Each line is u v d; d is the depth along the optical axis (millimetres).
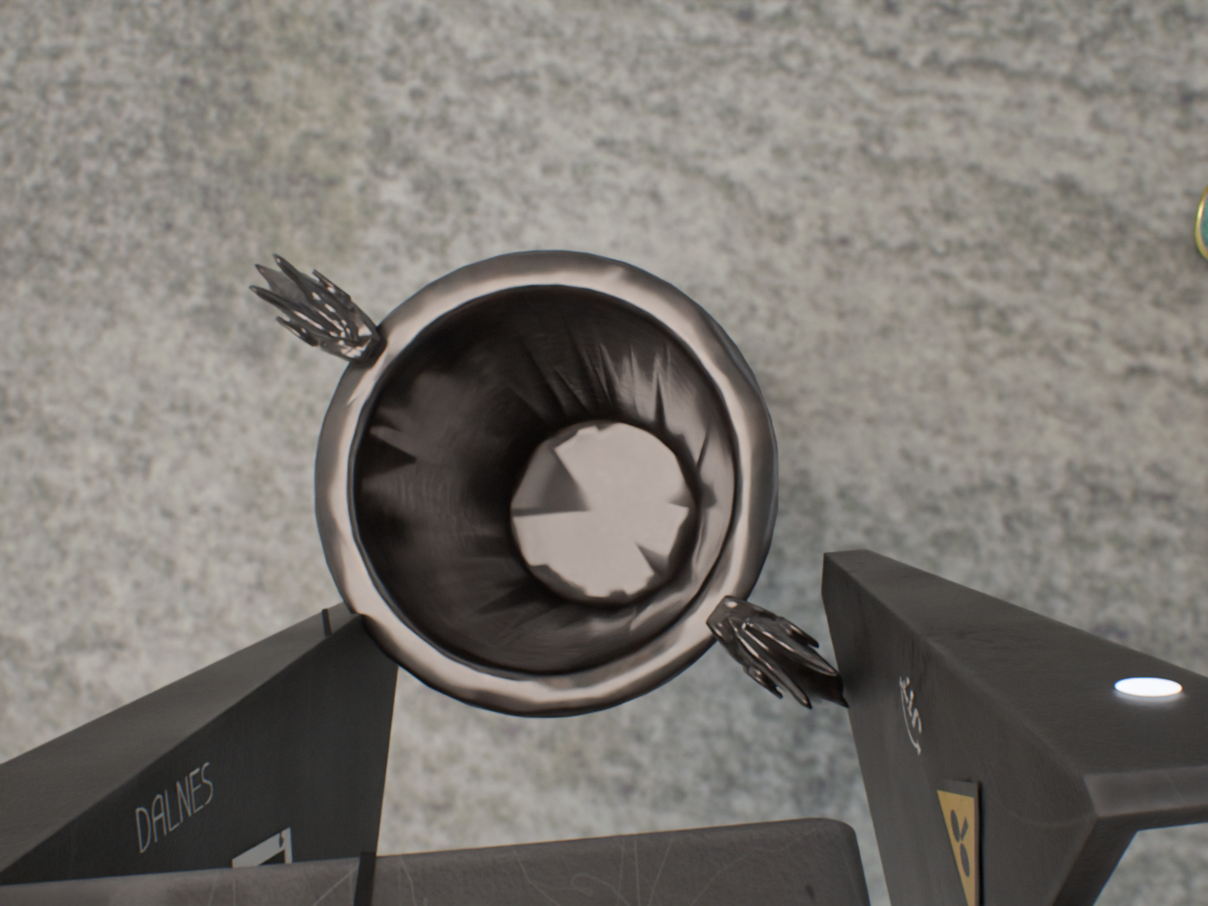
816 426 280
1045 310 279
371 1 298
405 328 148
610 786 275
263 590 285
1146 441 274
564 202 289
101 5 303
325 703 126
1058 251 280
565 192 289
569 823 274
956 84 285
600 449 251
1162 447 274
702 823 272
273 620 284
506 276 148
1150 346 276
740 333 283
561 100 292
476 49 295
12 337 296
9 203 299
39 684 286
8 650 288
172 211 296
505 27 295
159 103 299
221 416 290
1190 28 283
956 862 93
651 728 275
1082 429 275
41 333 295
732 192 286
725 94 289
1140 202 279
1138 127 281
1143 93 282
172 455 290
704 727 275
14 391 294
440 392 171
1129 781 61
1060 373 277
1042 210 281
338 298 146
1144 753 64
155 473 290
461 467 203
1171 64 282
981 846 85
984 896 86
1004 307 279
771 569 277
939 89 285
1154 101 282
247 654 125
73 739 94
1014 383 277
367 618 145
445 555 185
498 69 294
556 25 294
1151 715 71
